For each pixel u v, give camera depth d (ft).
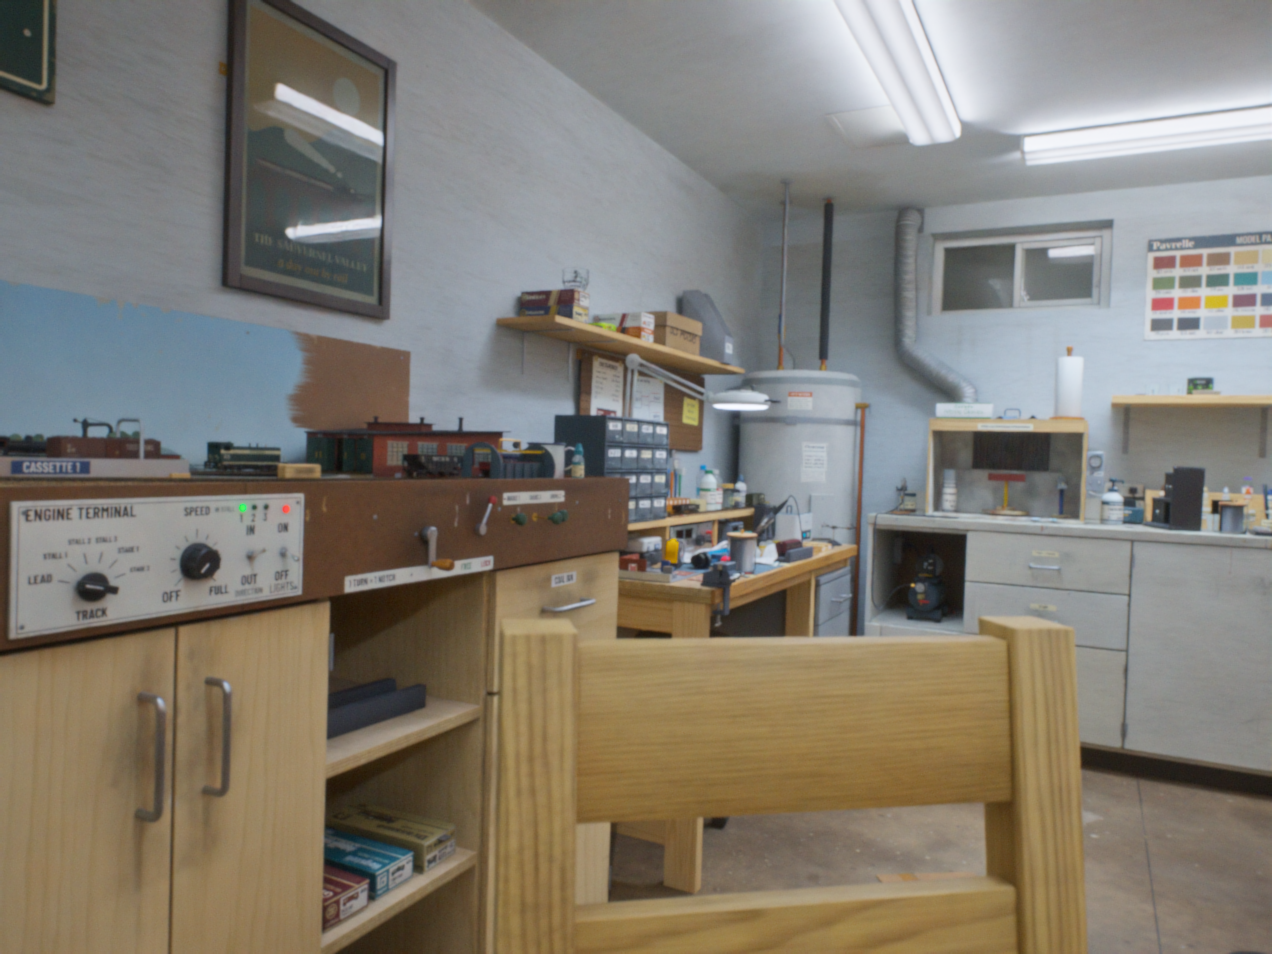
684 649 1.845
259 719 3.718
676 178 11.763
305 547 3.833
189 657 3.418
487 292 8.250
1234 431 11.847
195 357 5.579
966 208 13.367
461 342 7.943
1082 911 1.944
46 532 2.863
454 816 5.266
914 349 13.337
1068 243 13.150
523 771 1.729
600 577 6.253
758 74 9.110
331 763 4.163
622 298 10.569
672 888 7.564
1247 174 11.656
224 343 5.760
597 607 6.232
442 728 4.872
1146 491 11.855
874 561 11.961
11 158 4.631
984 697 1.973
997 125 10.262
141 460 4.201
